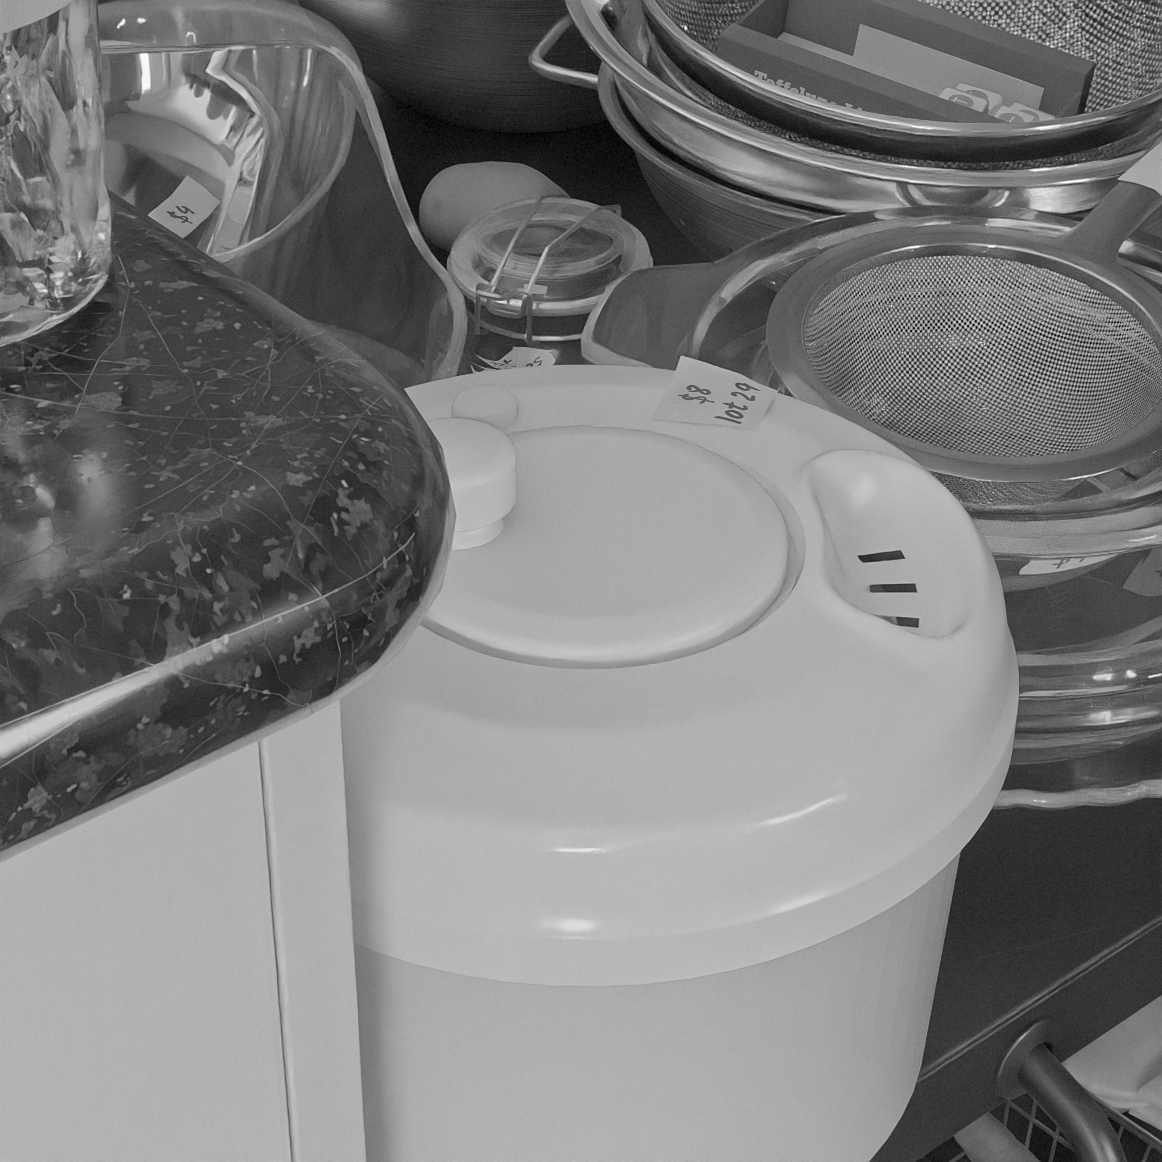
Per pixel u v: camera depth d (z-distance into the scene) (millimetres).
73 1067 558
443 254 1225
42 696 468
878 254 966
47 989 542
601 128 1332
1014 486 898
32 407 527
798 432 775
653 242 1235
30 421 522
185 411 526
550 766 655
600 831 644
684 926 654
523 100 1276
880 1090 754
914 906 715
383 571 508
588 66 1258
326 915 588
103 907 542
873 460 765
